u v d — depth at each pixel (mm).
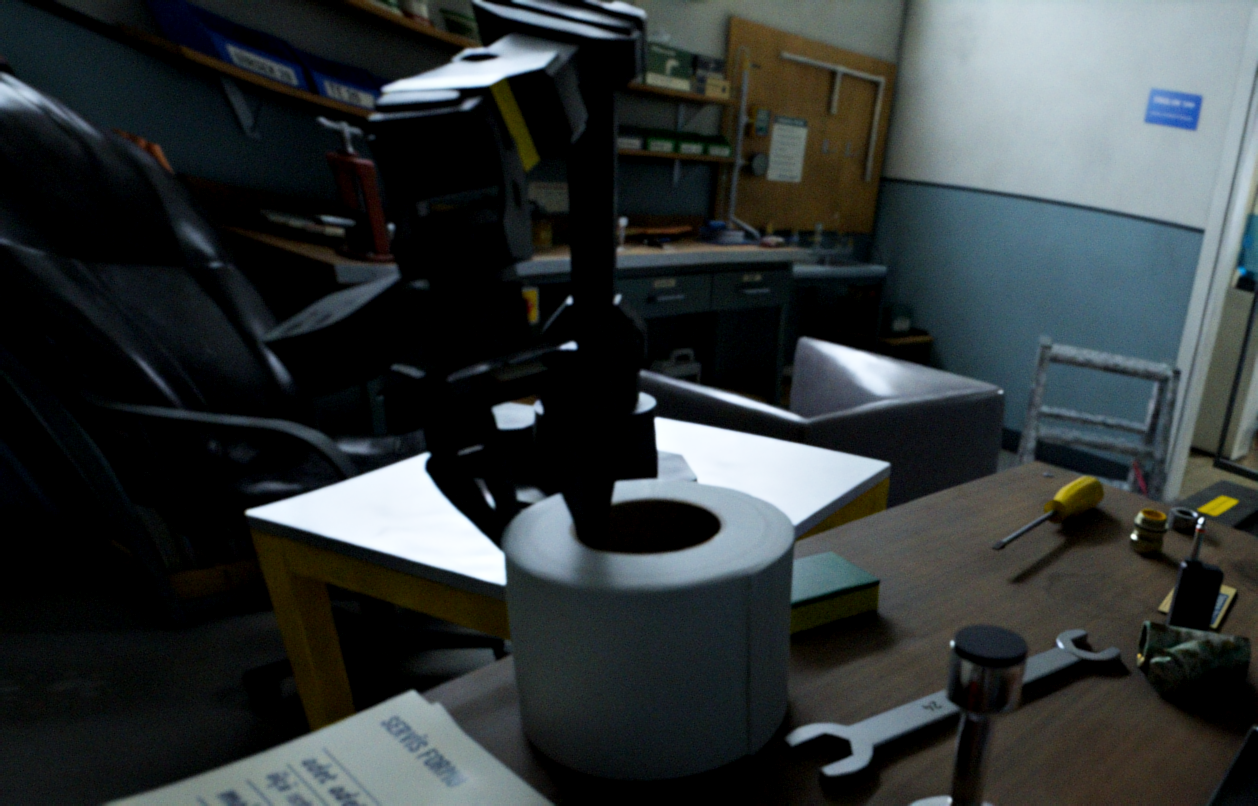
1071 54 3342
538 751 430
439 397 411
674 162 2971
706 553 415
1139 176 3460
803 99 3310
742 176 3253
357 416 2356
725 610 406
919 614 638
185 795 319
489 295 365
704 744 434
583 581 372
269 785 334
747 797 435
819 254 3584
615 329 373
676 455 913
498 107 356
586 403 388
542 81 373
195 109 1863
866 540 738
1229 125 3185
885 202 4053
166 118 1839
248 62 1772
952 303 4119
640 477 823
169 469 1364
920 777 476
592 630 380
